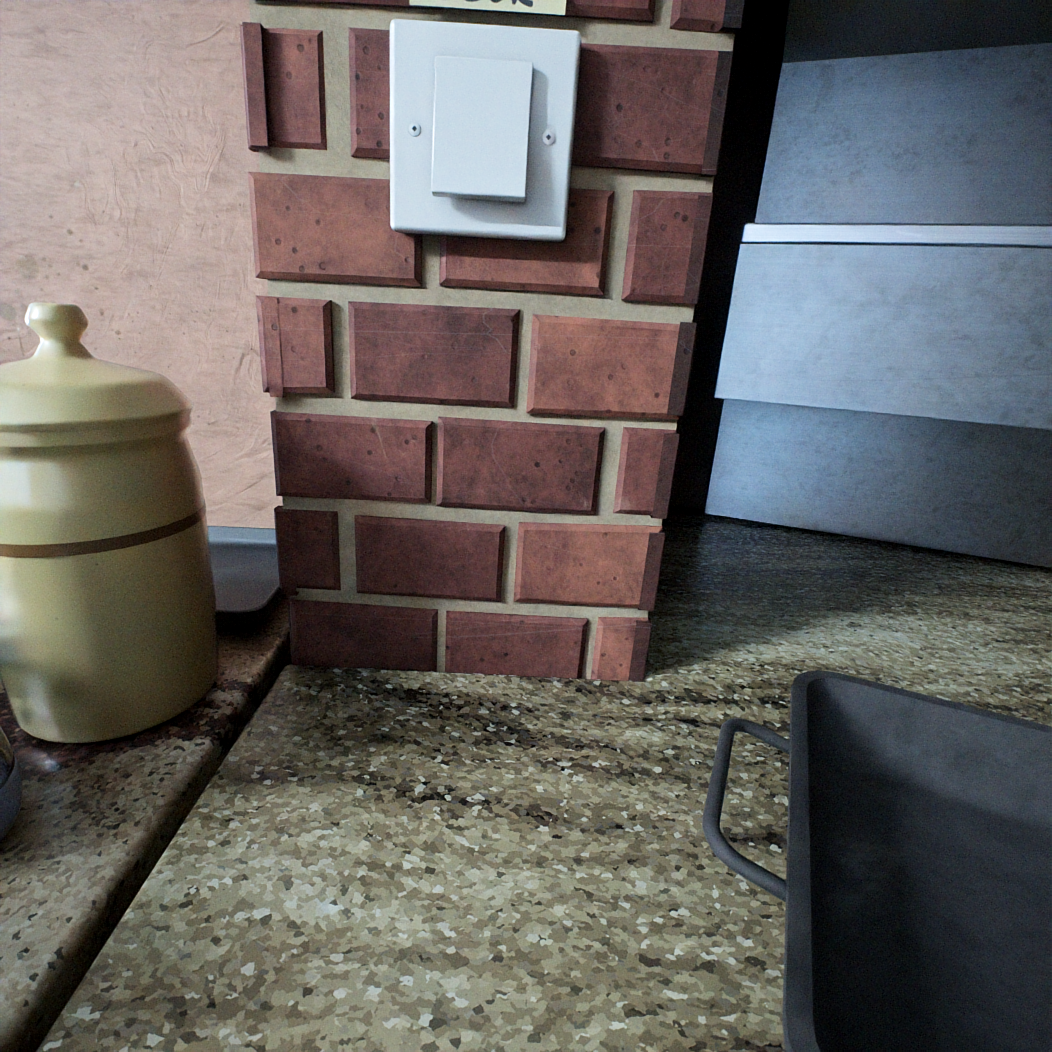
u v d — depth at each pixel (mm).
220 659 367
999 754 277
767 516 693
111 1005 182
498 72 258
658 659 397
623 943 210
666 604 479
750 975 202
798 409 648
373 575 354
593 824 261
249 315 487
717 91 271
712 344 686
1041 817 272
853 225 347
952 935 217
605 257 297
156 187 455
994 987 200
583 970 201
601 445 330
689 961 205
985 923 223
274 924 209
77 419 240
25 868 224
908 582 554
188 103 437
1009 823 271
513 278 299
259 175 285
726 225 646
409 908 218
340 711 326
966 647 438
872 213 574
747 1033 185
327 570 354
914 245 340
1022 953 212
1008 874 244
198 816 252
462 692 349
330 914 214
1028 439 579
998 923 223
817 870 241
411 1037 179
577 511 342
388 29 268
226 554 516
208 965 195
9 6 416
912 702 290
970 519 617
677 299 303
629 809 270
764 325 380
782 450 666
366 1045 176
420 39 257
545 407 320
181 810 268
